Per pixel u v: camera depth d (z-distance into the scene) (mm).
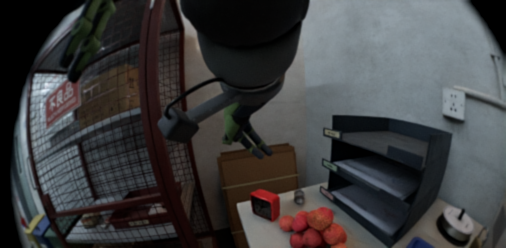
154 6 209
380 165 376
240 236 1057
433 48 220
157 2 205
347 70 651
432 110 324
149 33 249
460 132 236
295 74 983
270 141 1096
